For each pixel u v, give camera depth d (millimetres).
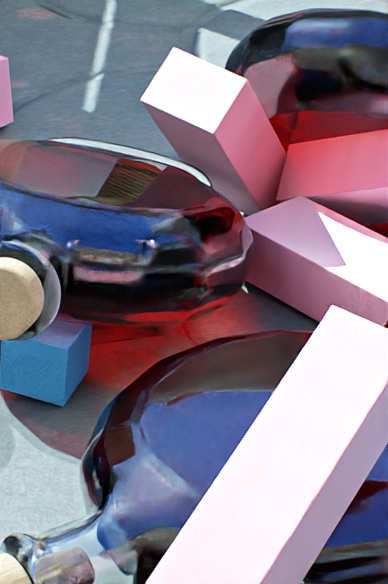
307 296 598
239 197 655
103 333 604
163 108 595
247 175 629
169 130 617
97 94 803
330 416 410
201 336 597
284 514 395
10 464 530
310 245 599
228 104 588
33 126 771
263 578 385
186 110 592
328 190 623
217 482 402
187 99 593
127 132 762
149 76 822
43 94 806
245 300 620
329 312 428
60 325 556
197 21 896
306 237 604
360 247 596
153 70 833
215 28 881
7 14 913
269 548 390
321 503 404
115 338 600
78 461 531
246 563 388
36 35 881
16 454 535
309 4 911
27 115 783
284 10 903
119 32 881
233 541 392
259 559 388
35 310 487
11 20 904
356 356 419
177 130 610
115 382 573
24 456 534
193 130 597
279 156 647
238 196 654
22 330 489
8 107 764
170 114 594
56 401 557
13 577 427
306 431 408
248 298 621
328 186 624
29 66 841
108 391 568
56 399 557
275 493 398
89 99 798
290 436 407
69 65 840
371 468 437
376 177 602
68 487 518
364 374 416
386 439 439
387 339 422
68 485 519
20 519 504
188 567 389
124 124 770
